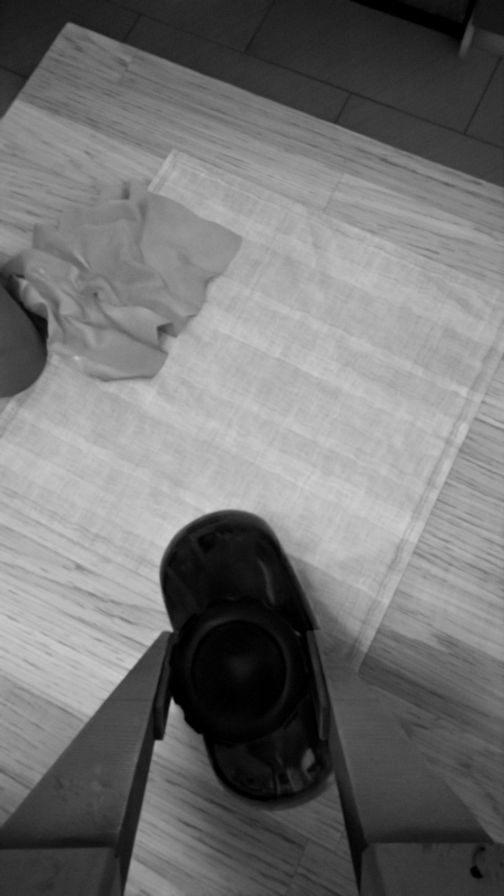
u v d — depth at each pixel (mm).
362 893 89
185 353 382
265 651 133
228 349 382
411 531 351
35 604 347
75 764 108
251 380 376
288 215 404
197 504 358
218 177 412
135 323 362
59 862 85
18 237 406
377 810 98
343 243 398
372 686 332
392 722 120
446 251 395
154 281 384
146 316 367
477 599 342
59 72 438
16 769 327
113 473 364
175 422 371
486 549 348
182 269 389
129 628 343
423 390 371
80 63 440
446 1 1404
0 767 327
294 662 133
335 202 406
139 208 385
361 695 130
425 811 98
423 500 355
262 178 412
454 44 1554
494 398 370
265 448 365
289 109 425
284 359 379
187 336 384
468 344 378
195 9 1604
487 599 341
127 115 428
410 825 95
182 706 132
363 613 340
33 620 345
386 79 1534
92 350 382
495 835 313
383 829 94
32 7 1619
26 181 417
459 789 319
